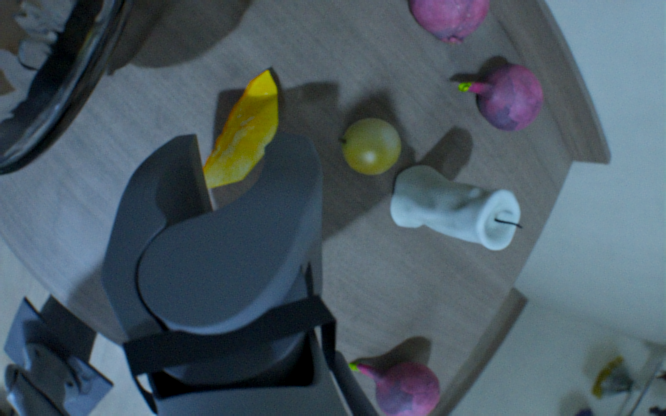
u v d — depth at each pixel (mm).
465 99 353
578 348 1504
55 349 158
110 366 680
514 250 427
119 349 725
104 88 163
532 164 434
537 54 383
